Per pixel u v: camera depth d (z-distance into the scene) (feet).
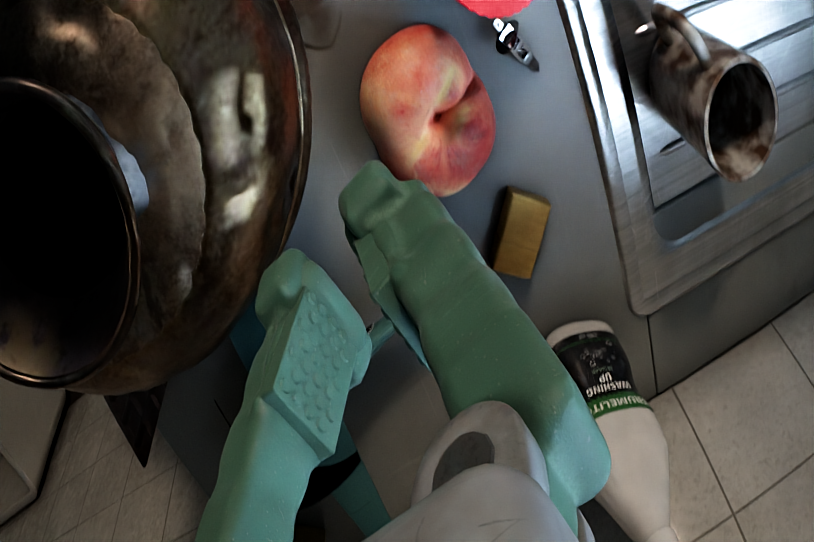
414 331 0.400
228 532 0.379
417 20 1.194
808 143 1.317
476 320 0.290
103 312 0.747
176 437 1.775
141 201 0.724
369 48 1.225
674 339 1.694
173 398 1.697
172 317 0.838
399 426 1.803
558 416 0.226
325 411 0.465
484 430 0.230
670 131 1.346
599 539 1.643
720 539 1.399
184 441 1.785
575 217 1.467
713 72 0.980
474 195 1.428
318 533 1.999
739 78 1.104
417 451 1.862
